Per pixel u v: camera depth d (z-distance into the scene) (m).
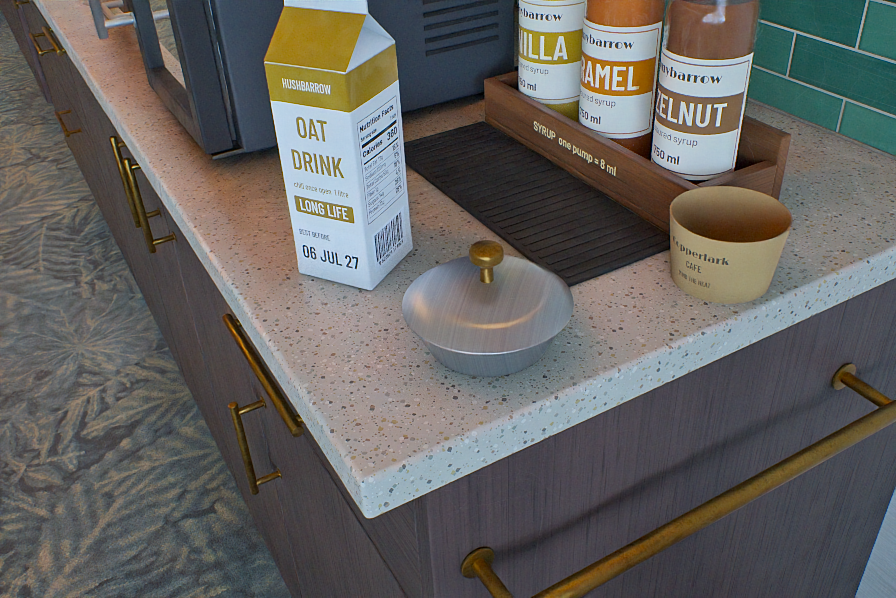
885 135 0.834
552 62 0.855
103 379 2.056
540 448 0.591
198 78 0.825
